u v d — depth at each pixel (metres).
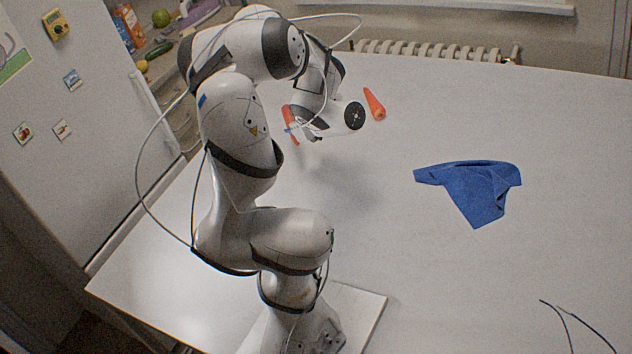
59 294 2.204
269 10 0.813
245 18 0.850
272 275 0.915
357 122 1.160
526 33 1.867
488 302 1.042
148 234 1.476
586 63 1.814
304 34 0.990
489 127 1.447
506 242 1.142
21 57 1.239
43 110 1.338
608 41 1.671
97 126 1.522
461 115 1.518
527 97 1.504
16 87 1.245
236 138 0.736
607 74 1.769
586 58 1.799
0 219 1.812
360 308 1.099
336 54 1.979
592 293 0.979
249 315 1.177
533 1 1.753
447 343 0.999
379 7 2.130
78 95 1.437
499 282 1.070
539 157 1.308
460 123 1.492
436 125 1.513
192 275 1.314
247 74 0.777
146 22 2.393
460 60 1.740
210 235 0.836
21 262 2.000
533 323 0.974
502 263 1.103
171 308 1.247
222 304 1.220
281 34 0.745
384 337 1.048
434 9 2.004
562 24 1.755
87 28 1.414
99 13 1.440
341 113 1.140
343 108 1.141
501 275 1.081
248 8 0.861
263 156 0.769
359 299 1.117
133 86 1.621
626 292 0.952
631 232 1.054
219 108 0.721
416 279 1.136
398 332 1.048
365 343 1.034
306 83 1.152
